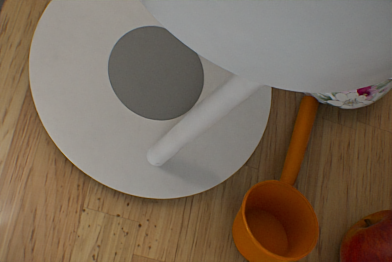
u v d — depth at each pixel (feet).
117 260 1.398
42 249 1.349
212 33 0.715
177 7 0.706
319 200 1.618
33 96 1.387
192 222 1.484
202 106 1.092
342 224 1.621
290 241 1.515
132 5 1.534
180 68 1.530
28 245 1.341
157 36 1.533
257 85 0.928
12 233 1.337
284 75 0.759
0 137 1.388
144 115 1.464
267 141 1.617
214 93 1.040
